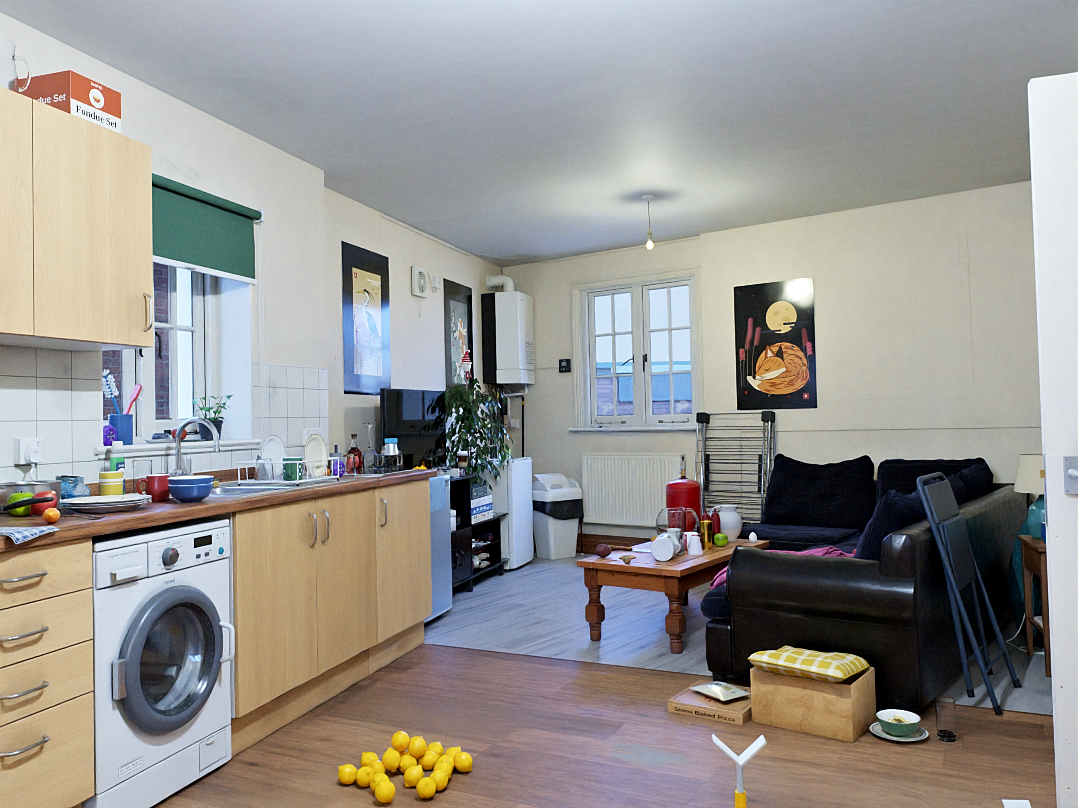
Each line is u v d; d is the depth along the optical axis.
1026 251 5.411
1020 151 4.783
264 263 4.283
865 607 3.344
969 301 5.604
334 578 3.673
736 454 6.494
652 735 3.199
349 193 5.329
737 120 4.166
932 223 5.747
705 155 4.719
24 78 2.912
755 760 2.946
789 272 6.336
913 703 3.273
